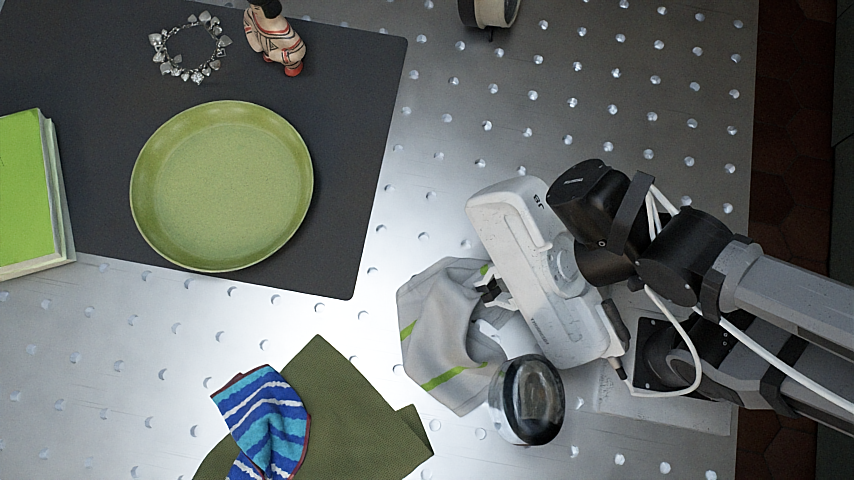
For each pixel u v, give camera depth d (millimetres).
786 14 1915
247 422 663
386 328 721
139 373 702
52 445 680
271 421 671
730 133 808
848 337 402
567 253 622
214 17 813
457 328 663
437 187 767
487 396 701
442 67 809
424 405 700
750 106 805
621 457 699
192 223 739
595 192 512
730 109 803
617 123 794
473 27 825
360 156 772
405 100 795
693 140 791
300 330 718
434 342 709
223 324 718
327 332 718
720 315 478
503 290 708
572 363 645
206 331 715
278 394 689
